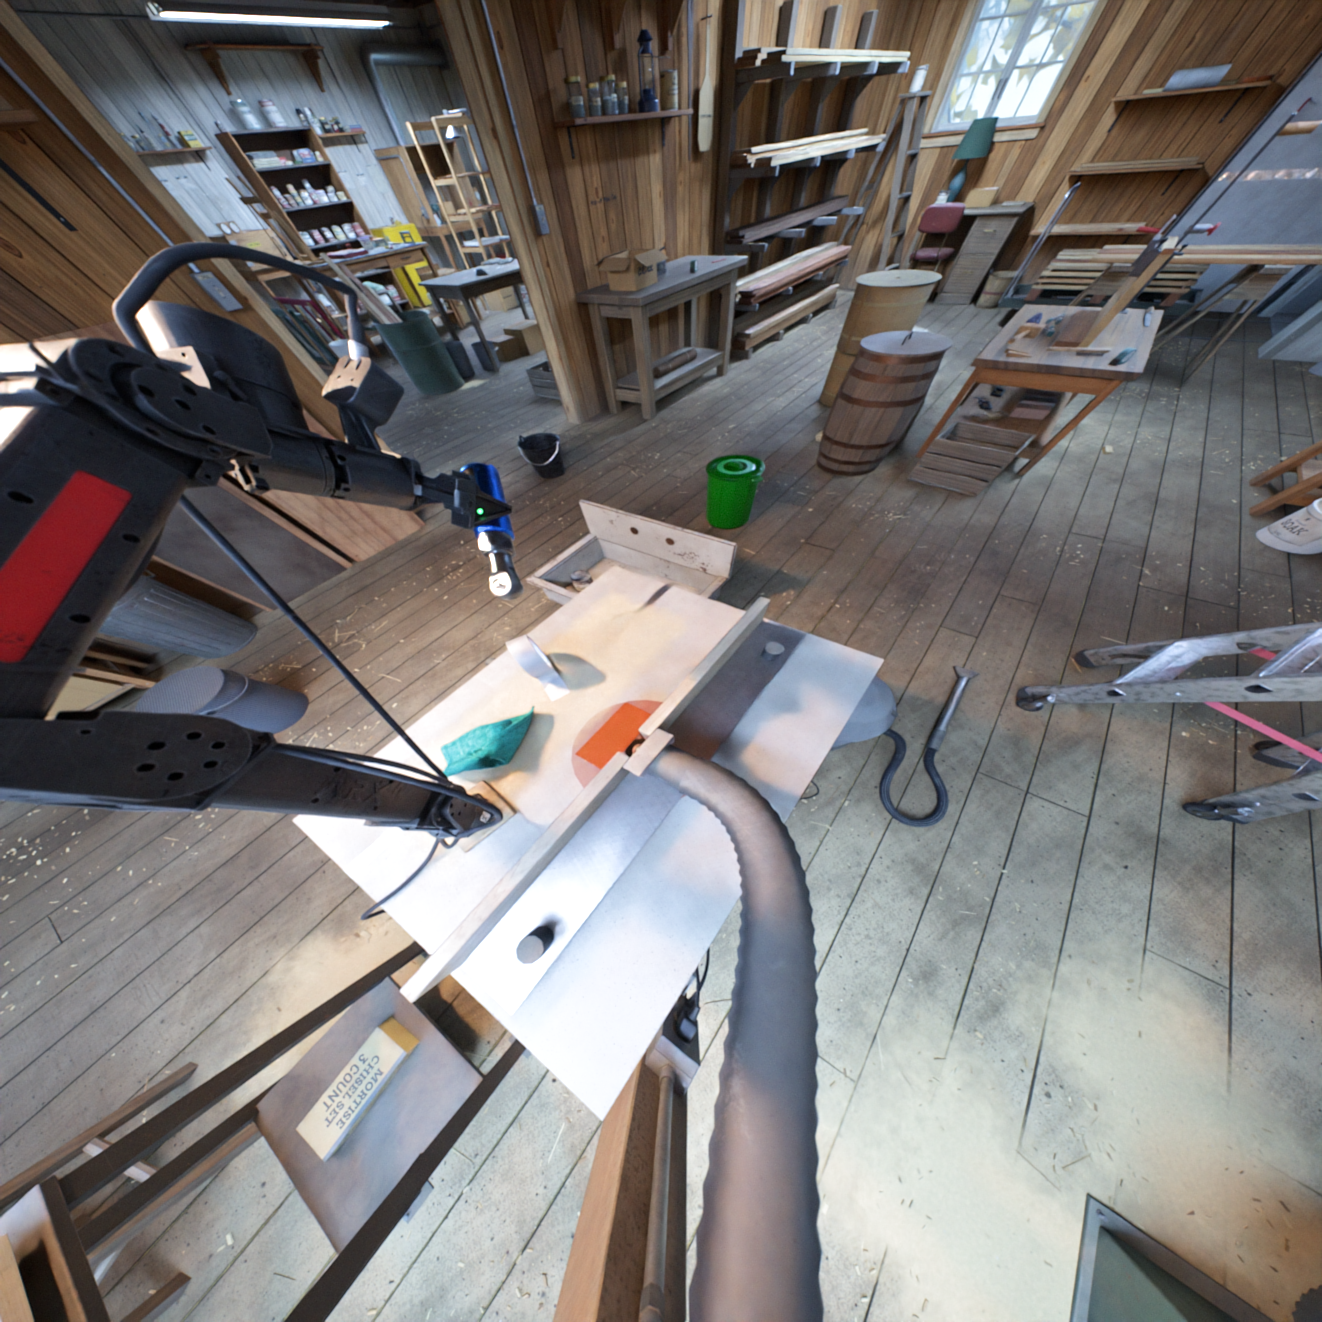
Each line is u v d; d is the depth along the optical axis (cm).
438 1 145.3
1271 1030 89.0
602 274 248.3
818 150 276.8
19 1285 37.7
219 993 107.1
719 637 63.7
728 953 104.4
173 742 17.5
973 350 339.1
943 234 406.5
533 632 67.3
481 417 329.3
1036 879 109.2
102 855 132.0
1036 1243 74.6
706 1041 94.6
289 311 381.4
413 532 233.2
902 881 111.2
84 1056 101.2
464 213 452.3
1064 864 110.8
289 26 398.4
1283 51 267.7
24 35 95.9
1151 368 293.5
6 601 14.1
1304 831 111.3
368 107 465.0
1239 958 96.5
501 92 165.7
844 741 106.6
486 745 50.1
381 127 481.2
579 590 173.4
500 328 491.3
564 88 180.6
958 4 305.7
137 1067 99.2
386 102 463.1
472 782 51.8
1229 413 247.7
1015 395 247.9
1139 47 288.1
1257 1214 74.7
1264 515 189.9
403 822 35.1
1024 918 104.2
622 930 41.1
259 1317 76.1
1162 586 168.2
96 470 16.4
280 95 417.1
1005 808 120.6
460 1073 82.5
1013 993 95.7
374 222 523.8
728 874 43.4
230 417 20.5
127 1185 87.5
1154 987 94.4
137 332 18.6
